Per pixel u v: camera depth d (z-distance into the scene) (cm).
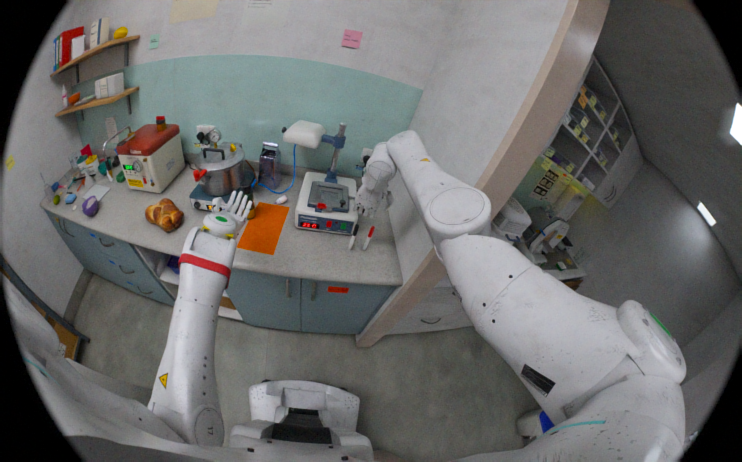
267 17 53.0
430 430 97.8
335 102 86.1
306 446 15.4
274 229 79.5
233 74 66.4
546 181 132.8
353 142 101.5
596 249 136.9
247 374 94.9
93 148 52.0
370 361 129.3
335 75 77.4
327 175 95.5
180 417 10.5
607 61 41.6
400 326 125.8
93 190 43.9
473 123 51.8
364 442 19.0
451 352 149.2
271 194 93.1
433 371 133.8
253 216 78.4
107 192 50.1
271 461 6.5
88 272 60.0
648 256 81.3
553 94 30.1
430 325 134.1
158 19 30.6
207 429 12.4
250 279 72.7
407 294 79.6
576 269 139.6
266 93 76.9
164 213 57.2
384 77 80.6
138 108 56.4
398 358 136.1
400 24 64.2
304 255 75.8
